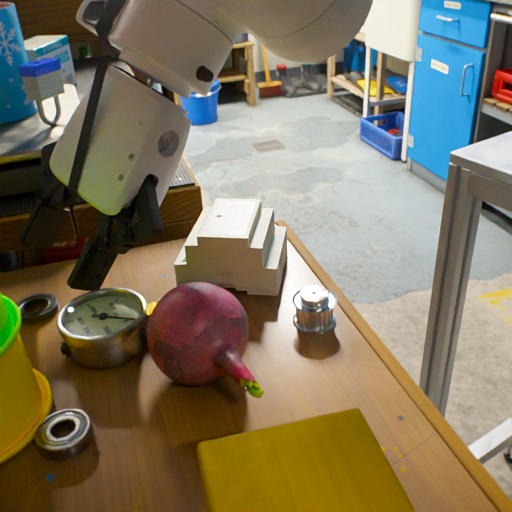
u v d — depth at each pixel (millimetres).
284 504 256
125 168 438
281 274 522
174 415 388
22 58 667
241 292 510
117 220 464
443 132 2604
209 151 3366
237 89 4403
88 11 471
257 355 437
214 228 496
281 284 518
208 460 278
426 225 2472
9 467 357
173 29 420
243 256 488
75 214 595
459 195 826
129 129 440
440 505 321
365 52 4396
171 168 463
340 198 2740
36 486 344
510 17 2091
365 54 4402
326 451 280
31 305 507
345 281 2128
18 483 346
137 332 427
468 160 793
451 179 829
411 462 347
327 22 384
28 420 375
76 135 469
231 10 373
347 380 409
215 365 377
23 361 371
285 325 467
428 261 2222
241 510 254
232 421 381
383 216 2561
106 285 530
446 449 354
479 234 2385
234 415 385
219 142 3491
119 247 454
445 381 1019
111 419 387
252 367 425
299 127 3667
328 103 4093
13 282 541
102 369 431
